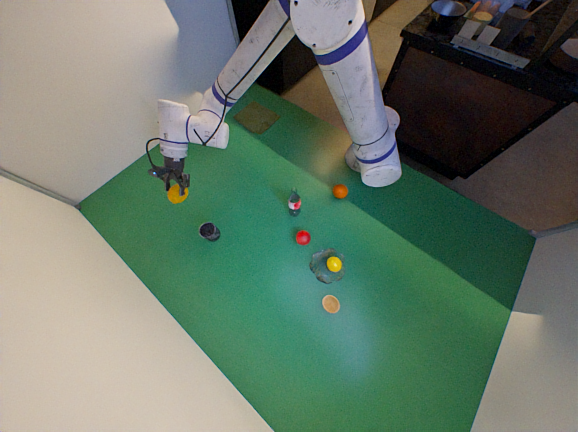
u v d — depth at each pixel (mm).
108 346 490
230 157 1160
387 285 865
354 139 721
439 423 685
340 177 1089
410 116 1683
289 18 512
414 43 1327
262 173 1111
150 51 935
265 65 657
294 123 1256
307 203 1031
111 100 925
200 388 600
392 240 943
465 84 1311
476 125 1430
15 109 729
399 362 755
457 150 1633
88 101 867
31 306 434
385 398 714
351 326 806
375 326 804
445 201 1018
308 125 1247
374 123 637
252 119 1263
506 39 1128
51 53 720
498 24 1120
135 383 460
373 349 773
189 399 535
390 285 864
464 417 689
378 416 695
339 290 861
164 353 613
